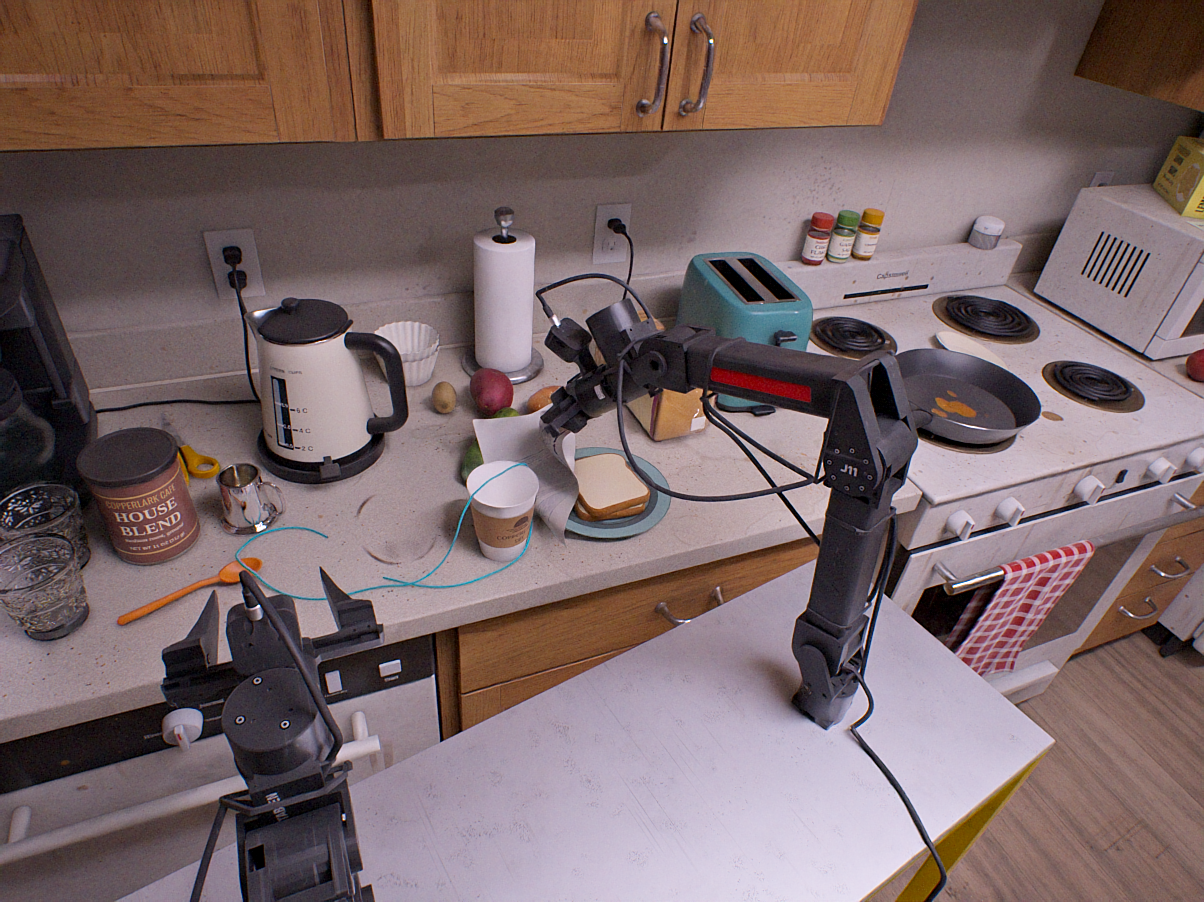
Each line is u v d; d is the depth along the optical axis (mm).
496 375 1232
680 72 952
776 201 1534
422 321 1370
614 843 792
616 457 1141
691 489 1150
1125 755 1901
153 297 1192
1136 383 1525
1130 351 1635
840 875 785
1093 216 1650
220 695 904
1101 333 1694
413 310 1350
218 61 770
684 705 930
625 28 898
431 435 1203
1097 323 1680
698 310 1329
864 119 1097
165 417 1176
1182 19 1426
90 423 1095
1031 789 1807
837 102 1064
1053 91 1639
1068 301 1735
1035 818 1750
